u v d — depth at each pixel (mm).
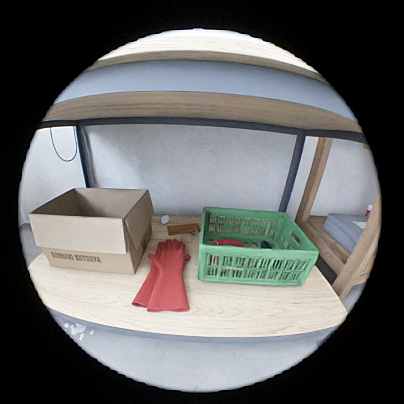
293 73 154
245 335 400
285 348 511
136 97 343
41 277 494
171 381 410
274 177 931
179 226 886
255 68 155
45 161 912
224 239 756
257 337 403
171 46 131
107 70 156
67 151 887
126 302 469
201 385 404
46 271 526
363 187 929
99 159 909
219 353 506
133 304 458
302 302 490
